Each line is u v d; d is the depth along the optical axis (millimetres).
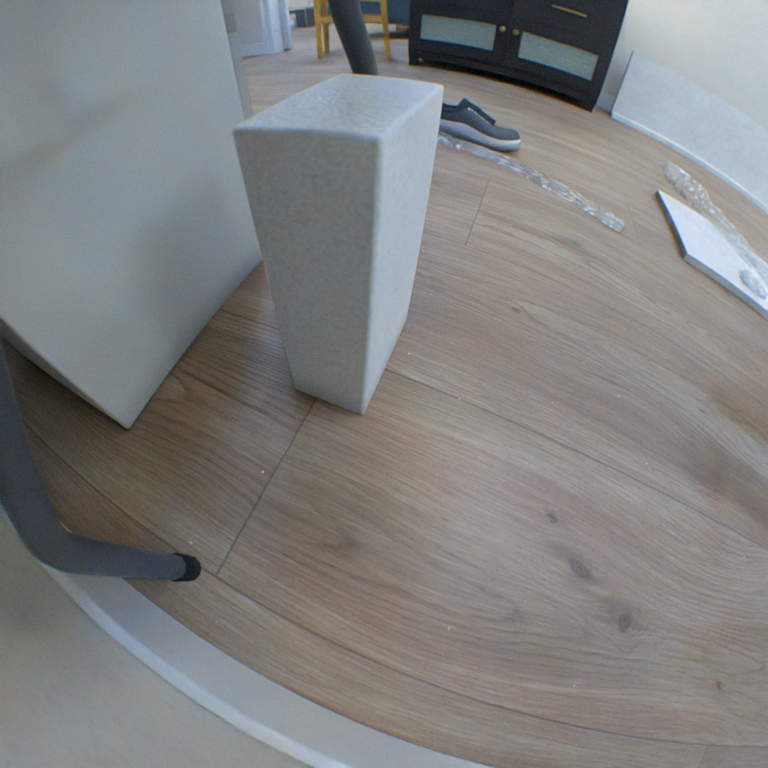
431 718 251
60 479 386
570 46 838
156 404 425
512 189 621
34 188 183
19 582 193
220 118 309
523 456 362
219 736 167
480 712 247
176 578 294
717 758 136
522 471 355
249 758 156
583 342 427
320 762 172
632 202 630
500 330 443
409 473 365
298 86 1104
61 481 384
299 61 1469
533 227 553
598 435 364
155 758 117
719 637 219
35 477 125
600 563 298
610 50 738
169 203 317
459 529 334
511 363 418
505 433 376
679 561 278
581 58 858
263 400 416
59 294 250
